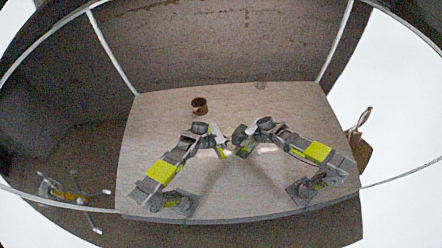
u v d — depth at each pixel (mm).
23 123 1078
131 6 747
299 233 1294
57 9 404
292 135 554
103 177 1647
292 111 1065
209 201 767
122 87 1528
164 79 1518
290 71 1493
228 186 811
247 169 860
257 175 840
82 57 1033
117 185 797
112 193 1540
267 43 1193
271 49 1250
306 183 662
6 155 1325
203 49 1231
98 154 1828
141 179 405
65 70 1091
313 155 462
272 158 890
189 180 831
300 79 1600
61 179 1552
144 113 1089
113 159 1794
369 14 725
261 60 1367
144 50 1154
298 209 723
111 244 1149
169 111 1089
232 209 742
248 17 966
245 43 1193
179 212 712
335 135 953
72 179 1580
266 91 1169
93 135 2003
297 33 1081
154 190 382
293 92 1163
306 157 488
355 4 686
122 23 857
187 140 558
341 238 1172
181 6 837
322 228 1290
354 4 689
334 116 1038
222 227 1385
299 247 1197
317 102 1109
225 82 1630
